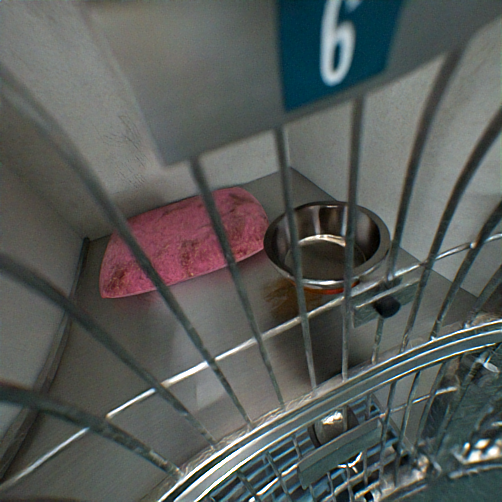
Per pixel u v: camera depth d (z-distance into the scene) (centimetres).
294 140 81.2
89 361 50.4
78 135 66.9
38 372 49.8
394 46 12.3
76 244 76.2
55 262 64.0
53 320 56.2
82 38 59.9
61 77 61.6
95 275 68.9
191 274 57.8
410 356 38.6
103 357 50.3
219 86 10.6
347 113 54.4
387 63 12.5
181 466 33.6
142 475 36.8
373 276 50.8
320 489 85.3
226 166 83.8
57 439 42.8
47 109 63.5
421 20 12.3
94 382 47.1
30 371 48.7
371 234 34.3
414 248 51.3
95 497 37.3
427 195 44.1
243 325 48.7
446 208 22.4
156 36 9.3
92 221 79.2
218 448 33.4
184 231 65.1
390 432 100.8
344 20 11.0
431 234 46.4
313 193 76.0
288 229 17.4
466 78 35.7
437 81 15.2
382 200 54.3
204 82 10.3
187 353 47.0
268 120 12.0
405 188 19.1
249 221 63.0
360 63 12.0
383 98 45.3
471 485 106.1
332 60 11.5
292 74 11.2
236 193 73.9
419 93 40.1
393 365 38.5
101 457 39.5
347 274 22.5
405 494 89.9
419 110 40.6
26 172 68.5
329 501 93.1
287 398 38.5
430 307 44.3
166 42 9.4
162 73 9.8
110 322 56.1
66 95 63.0
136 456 38.2
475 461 89.3
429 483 91.9
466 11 12.9
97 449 40.2
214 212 14.5
